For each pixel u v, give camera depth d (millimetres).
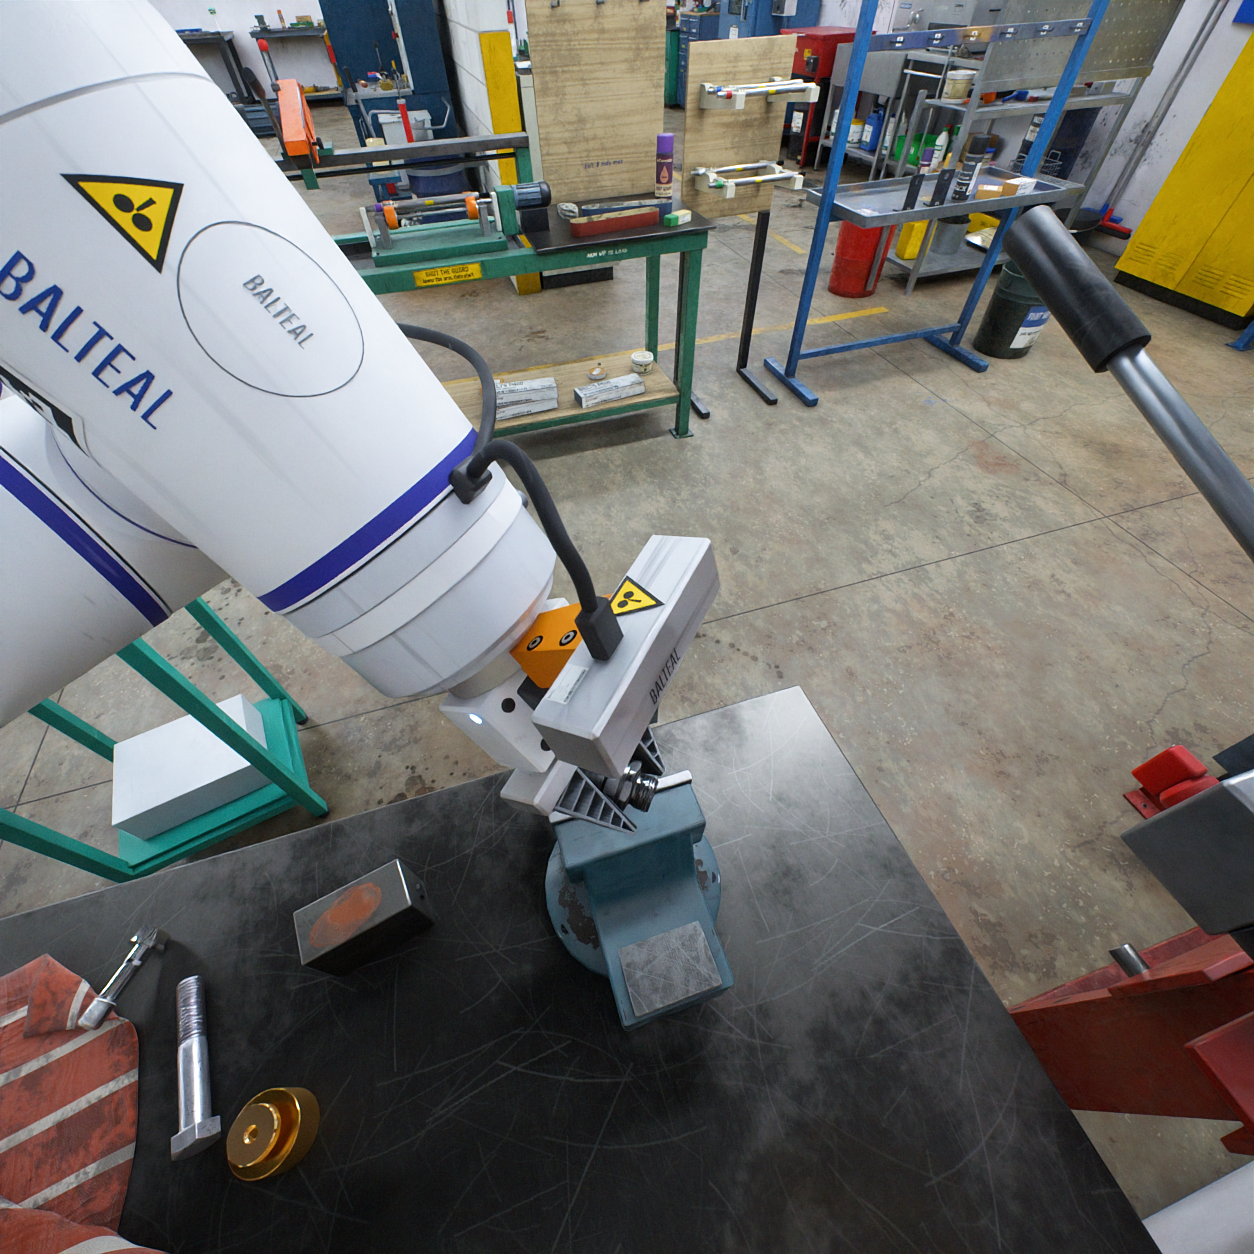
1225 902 338
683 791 384
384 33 4036
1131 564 1945
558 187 2116
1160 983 480
